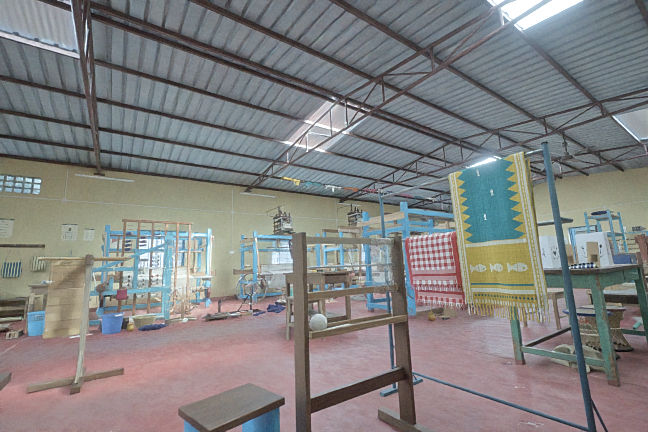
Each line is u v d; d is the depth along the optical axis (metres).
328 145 7.871
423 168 9.959
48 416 1.846
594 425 1.182
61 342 3.925
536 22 3.835
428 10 3.661
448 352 2.838
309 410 1.193
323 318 1.312
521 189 1.437
